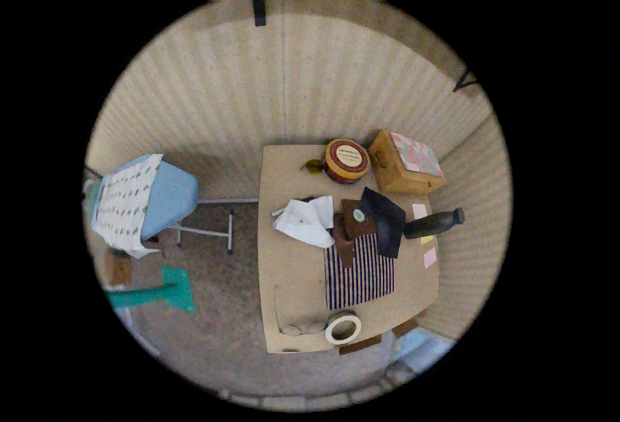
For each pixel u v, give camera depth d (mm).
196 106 294
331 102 351
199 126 375
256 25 116
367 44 153
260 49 182
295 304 300
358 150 417
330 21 112
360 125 435
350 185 440
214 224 1063
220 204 1134
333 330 265
